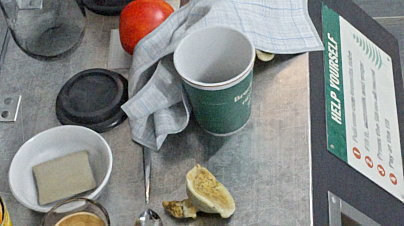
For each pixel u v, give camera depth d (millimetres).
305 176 868
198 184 843
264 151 892
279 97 934
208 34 887
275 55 971
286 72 954
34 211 880
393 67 1157
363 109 1043
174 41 913
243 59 893
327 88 1002
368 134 1025
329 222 889
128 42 949
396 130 1081
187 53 886
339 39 1075
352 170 969
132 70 940
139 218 849
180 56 874
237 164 886
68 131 904
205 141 909
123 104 939
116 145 919
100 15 1043
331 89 1008
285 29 979
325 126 967
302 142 894
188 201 842
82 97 948
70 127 902
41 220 872
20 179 884
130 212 866
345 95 1026
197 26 916
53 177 881
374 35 1157
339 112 998
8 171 915
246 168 882
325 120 973
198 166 842
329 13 1086
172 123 905
